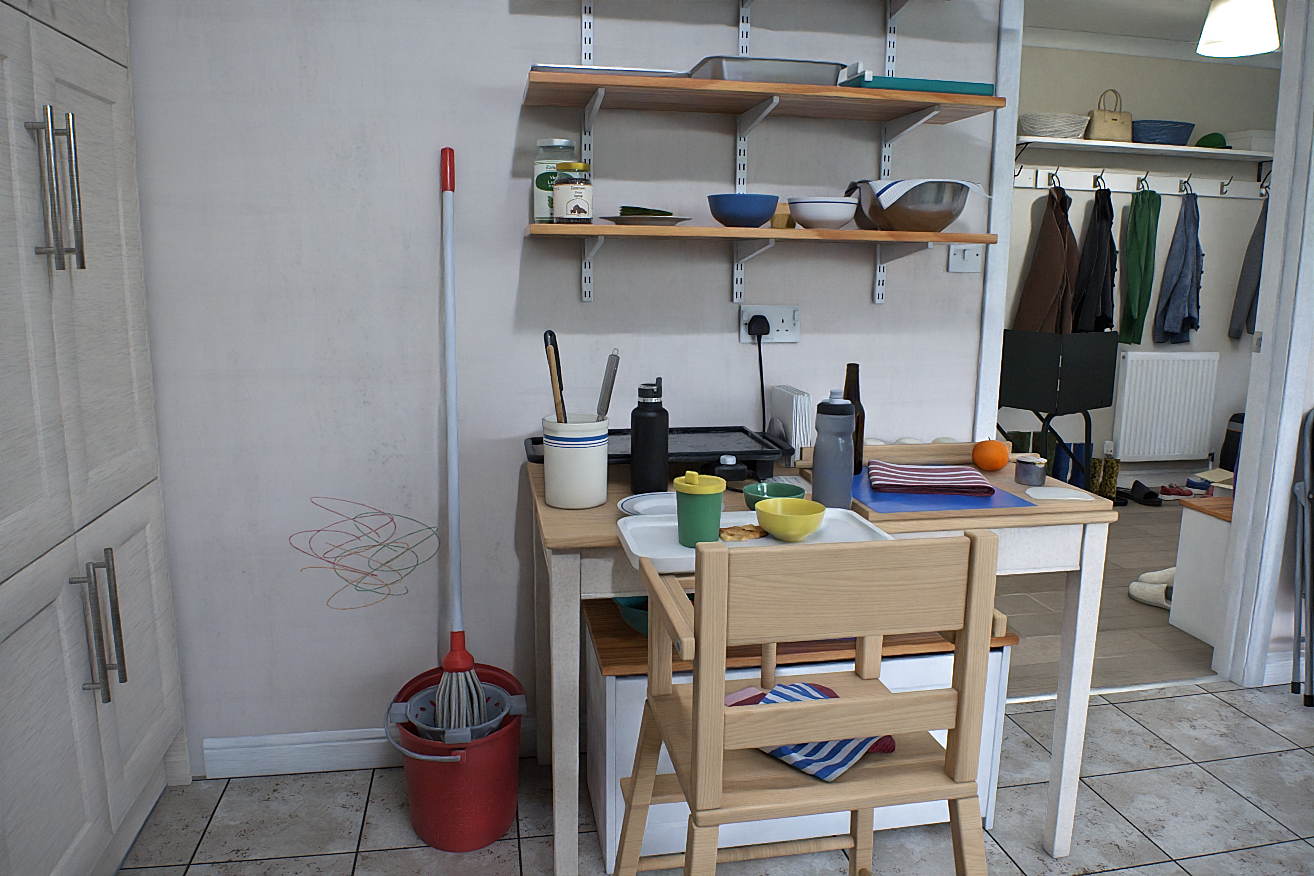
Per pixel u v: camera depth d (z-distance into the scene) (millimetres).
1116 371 4996
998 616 1112
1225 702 2561
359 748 2184
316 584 2110
